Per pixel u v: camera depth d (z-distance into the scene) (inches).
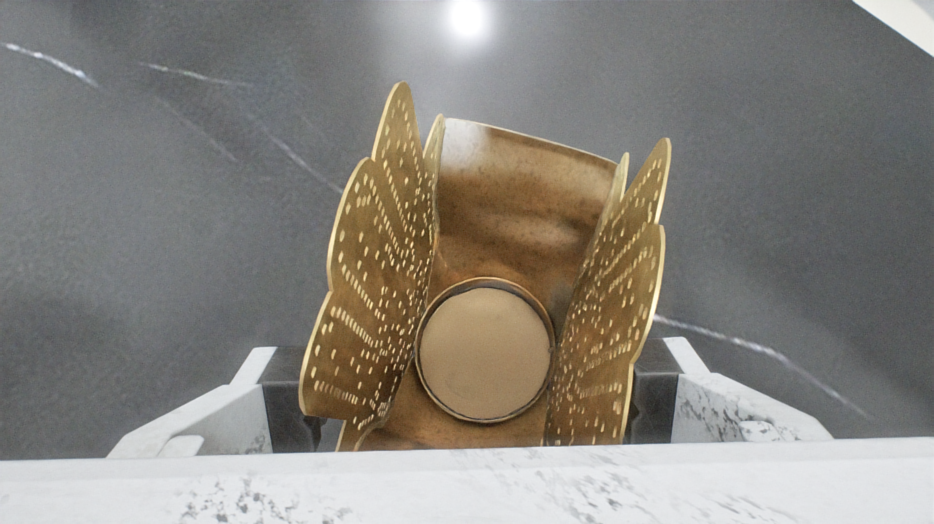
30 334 9.75
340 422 9.37
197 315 9.84
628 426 4.87
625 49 11.24
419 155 6.36
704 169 10.56
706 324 9.80
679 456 3.20
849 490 2.93
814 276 10.02
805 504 2.85
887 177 10.52
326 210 10.35
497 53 11.22
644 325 4.06
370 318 5.85
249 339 9.73
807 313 9.85
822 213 10.33
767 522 2.76
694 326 9.79
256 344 9.70
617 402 4.33
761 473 3.05
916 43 11.33
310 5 11.52
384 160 4.98
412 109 5.55
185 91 11.00
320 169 10.56
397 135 5.22
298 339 9.73
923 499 2.87
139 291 9.95
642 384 4.63
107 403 9.45
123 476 3.11
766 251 10.14
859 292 9.94
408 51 11.23
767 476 3.03
